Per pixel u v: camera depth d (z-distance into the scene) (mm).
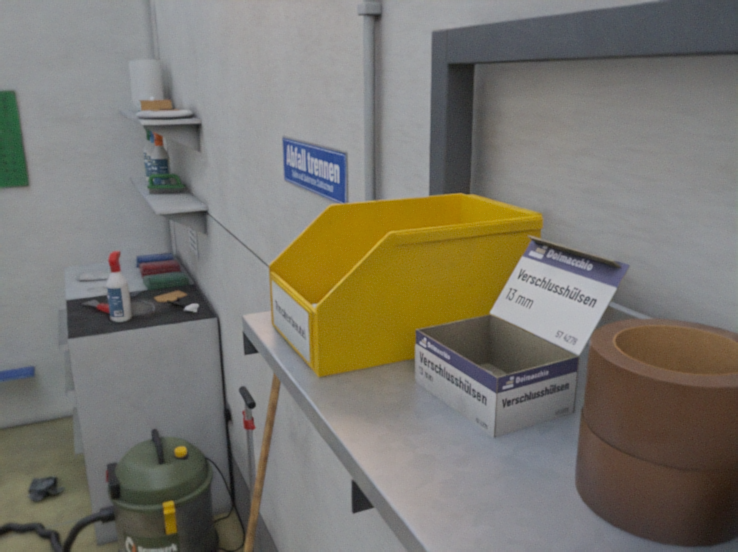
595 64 648
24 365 3578
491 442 488
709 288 561
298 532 1937
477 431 503
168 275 3112
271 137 1693
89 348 2486
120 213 3581
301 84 1436
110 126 3451
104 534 2699
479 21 814
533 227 648
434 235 604
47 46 3243
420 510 411
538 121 737
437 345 545
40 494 3026
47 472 3210
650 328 432
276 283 681
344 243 733
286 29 1482
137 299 2873
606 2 626
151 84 2967
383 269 594
